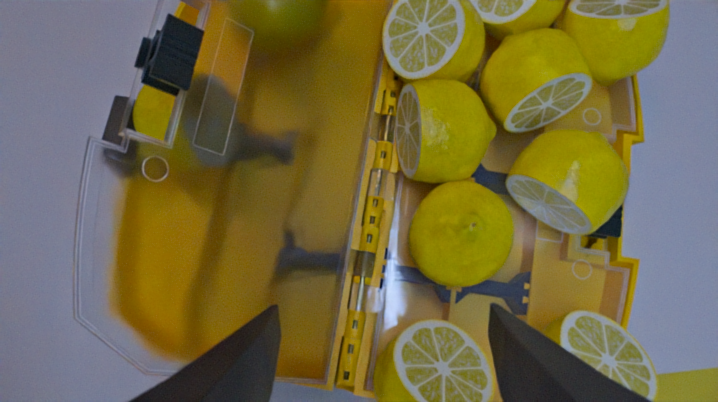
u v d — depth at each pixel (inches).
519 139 12.97
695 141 12.97
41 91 13.61
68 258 12.54
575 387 3.19
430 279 10.77
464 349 9.49
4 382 11.87
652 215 12.54
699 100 13.23
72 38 13.97
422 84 9.95
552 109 10.97
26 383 11.86
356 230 11.42
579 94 10.73
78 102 13.51
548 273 12.17
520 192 10.69
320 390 11.73
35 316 12.22
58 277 12.43
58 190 12.95
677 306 12.02
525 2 10.66
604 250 11.78
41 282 12.41
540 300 12.03
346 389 10.86
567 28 11.07
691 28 13.73
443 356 9.22
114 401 11.74
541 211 10.76
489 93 10.79
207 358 3.76
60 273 12.45
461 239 9.45
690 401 11.50
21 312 12.25
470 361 9.32
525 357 3.77
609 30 10.26
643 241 12.39
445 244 9.60
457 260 9.63
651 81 13.38
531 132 13.01
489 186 12.14
